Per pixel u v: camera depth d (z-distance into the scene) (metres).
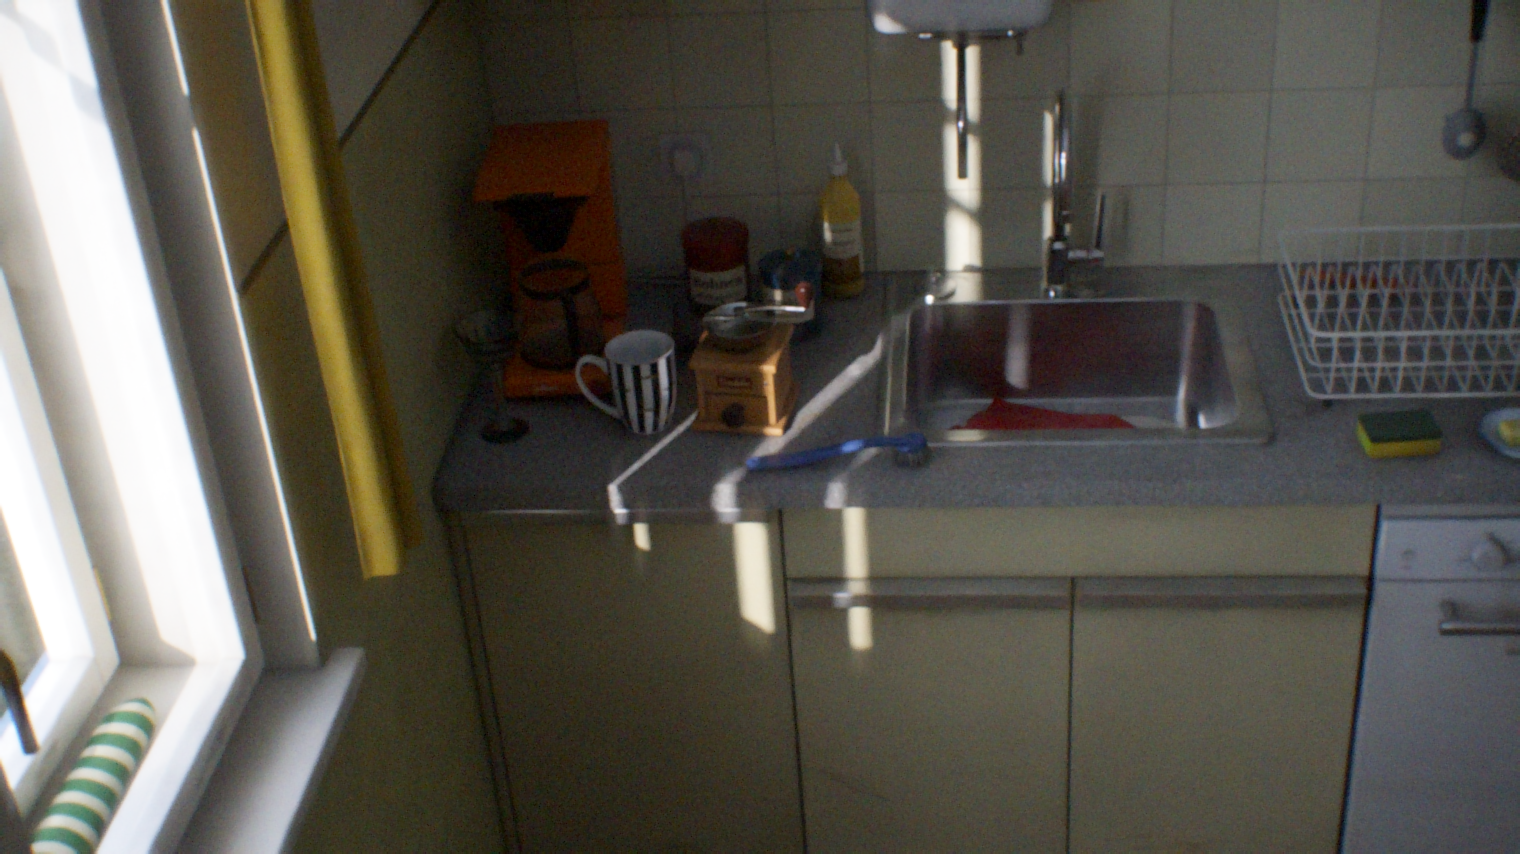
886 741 2.839
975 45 2.876
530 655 2.813
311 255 1.939
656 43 2.917
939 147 2.965
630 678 2.819
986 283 3.020
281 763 2.043
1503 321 2.814
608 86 2.960
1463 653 2.653
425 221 2.617
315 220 1.918
